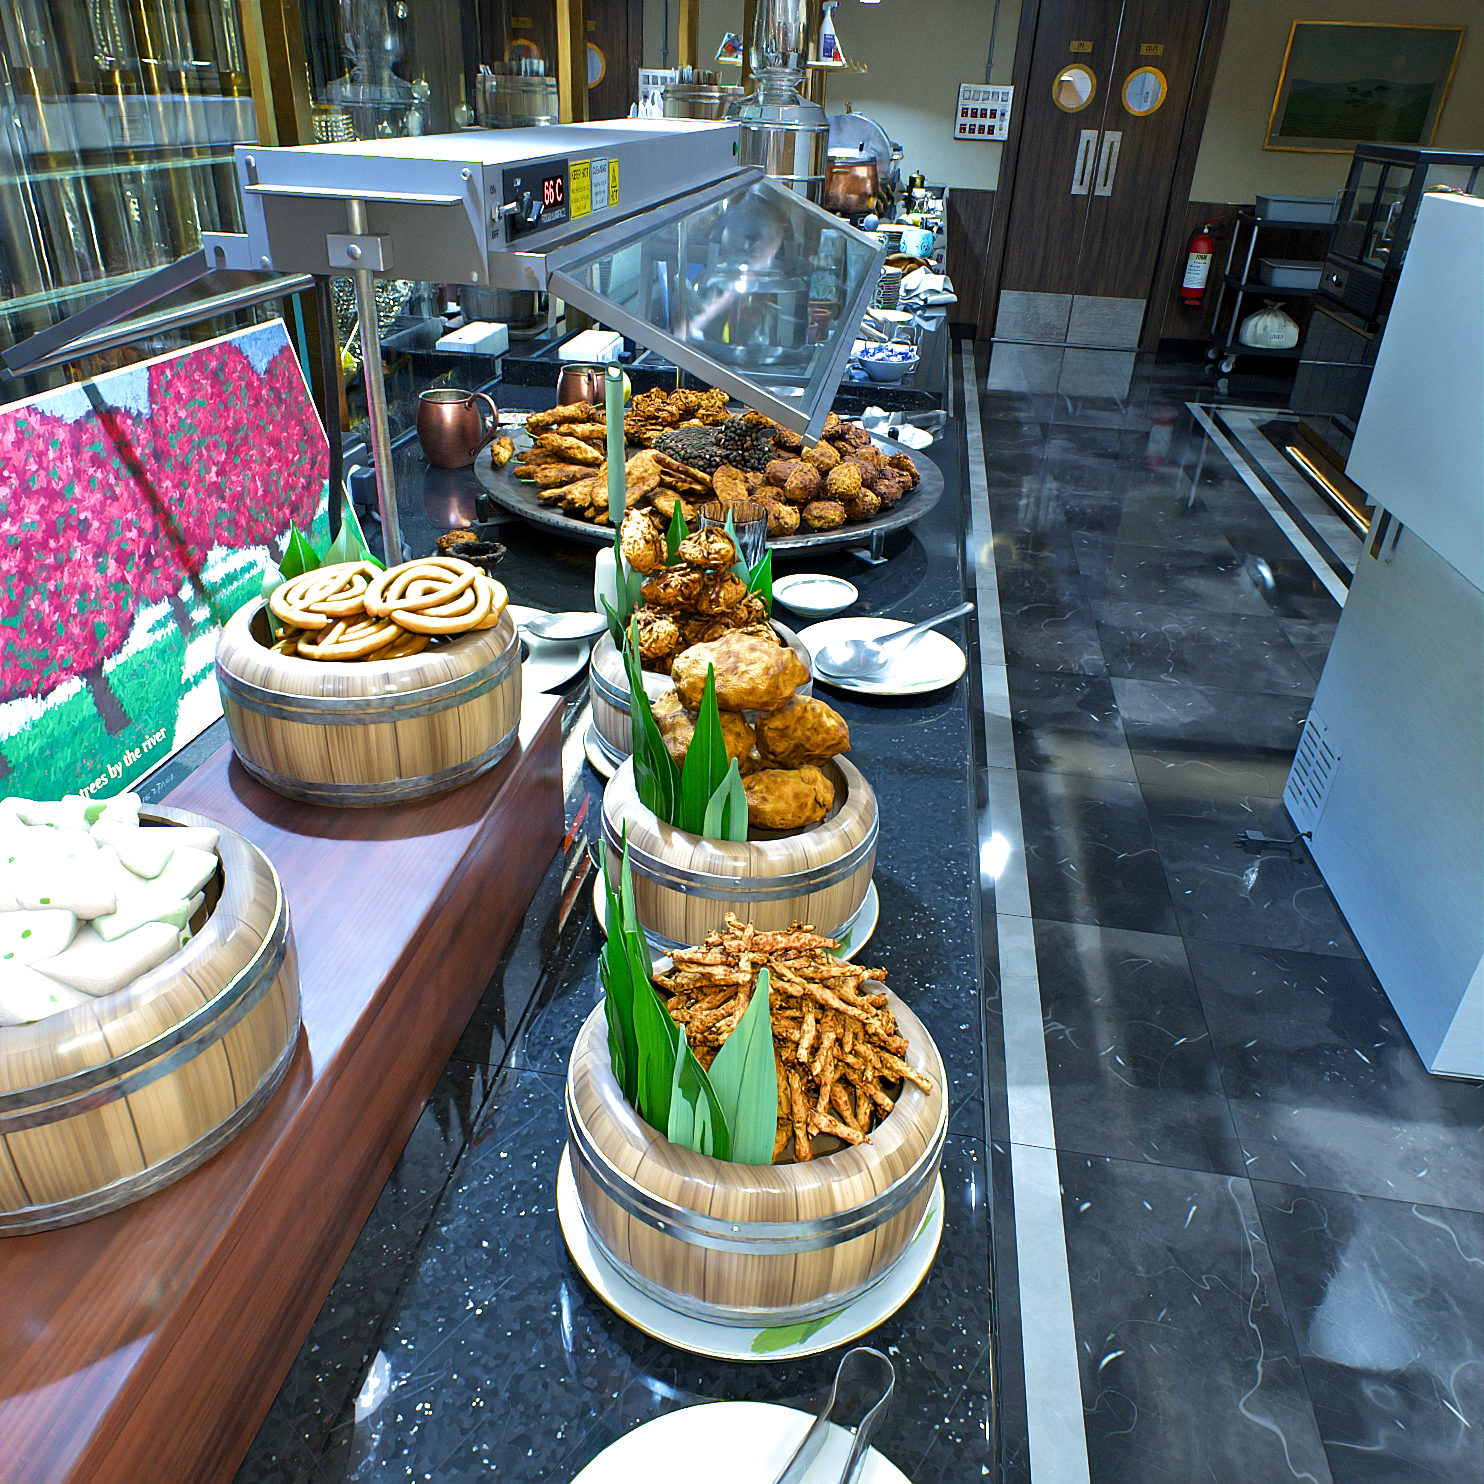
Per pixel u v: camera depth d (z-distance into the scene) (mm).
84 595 896
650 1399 514
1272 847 2622
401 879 639
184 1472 437
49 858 440
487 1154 627
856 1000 538
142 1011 422
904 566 1427
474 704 696
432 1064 656
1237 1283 1647
